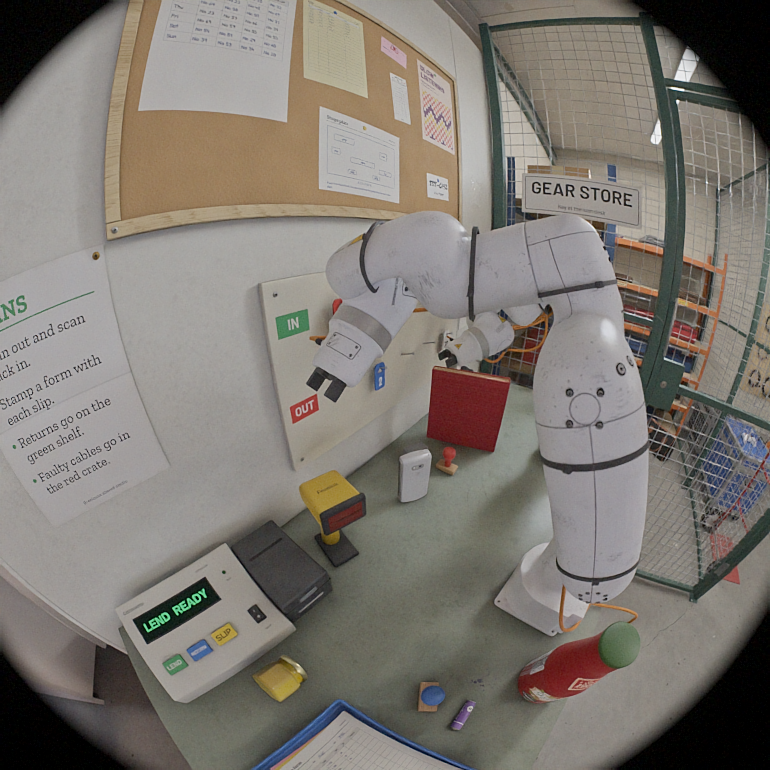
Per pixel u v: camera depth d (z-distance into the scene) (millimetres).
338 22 248
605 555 147
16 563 132
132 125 161
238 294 358
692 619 499
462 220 771
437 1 382
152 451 309
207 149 242
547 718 160
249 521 473
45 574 169
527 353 1199
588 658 144
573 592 181
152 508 320
